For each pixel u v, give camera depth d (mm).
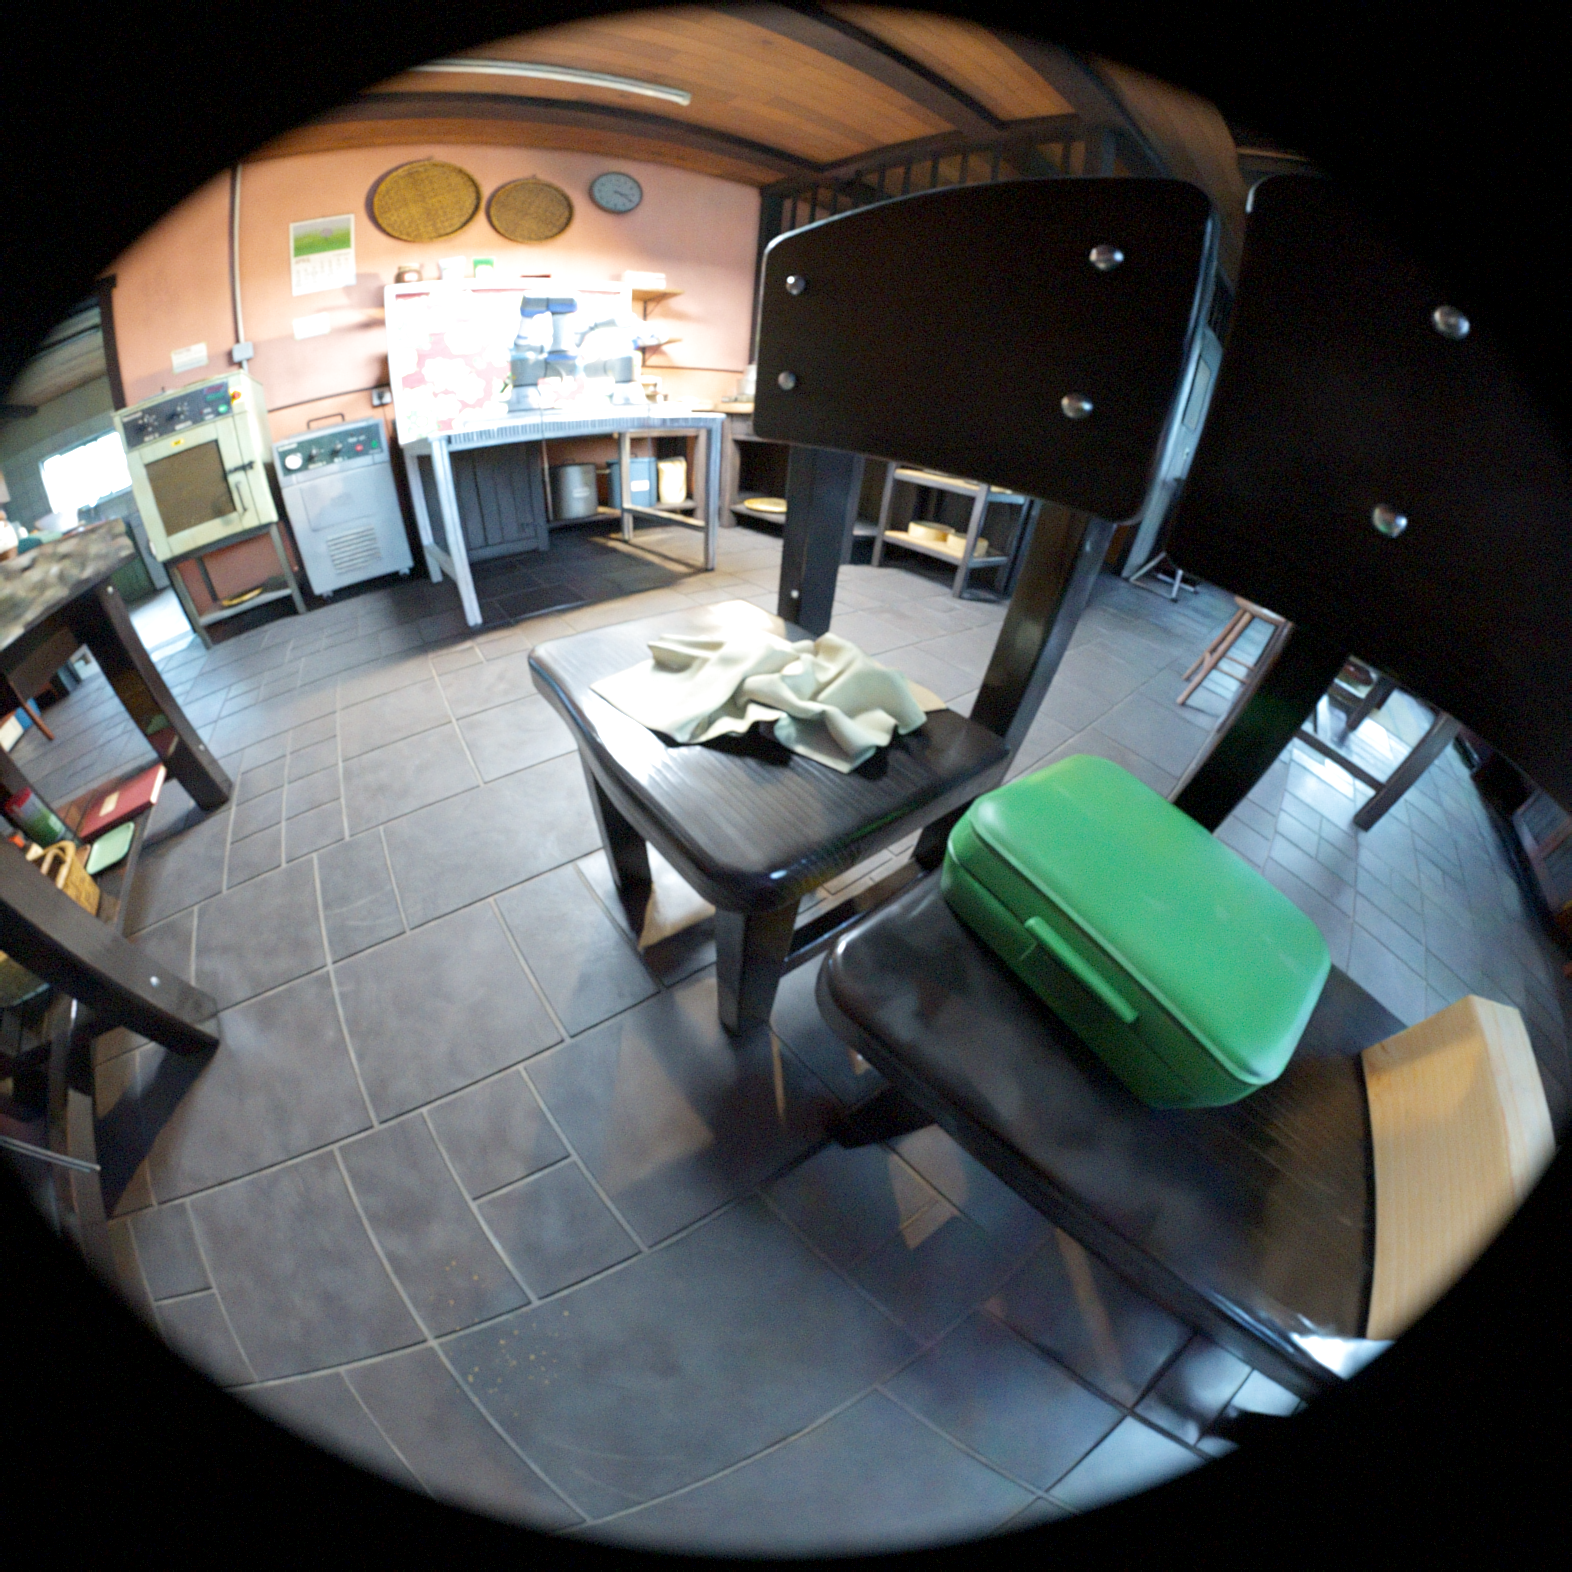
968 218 193
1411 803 1157
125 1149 252
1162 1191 144
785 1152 493
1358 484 141
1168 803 252
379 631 1532
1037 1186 166
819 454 471
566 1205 413
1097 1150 165
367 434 1392
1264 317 123
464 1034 564
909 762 379
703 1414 221
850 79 547
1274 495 183
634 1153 477
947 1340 297
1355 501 147
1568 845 601
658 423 1416
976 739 411
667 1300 336
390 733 1059
